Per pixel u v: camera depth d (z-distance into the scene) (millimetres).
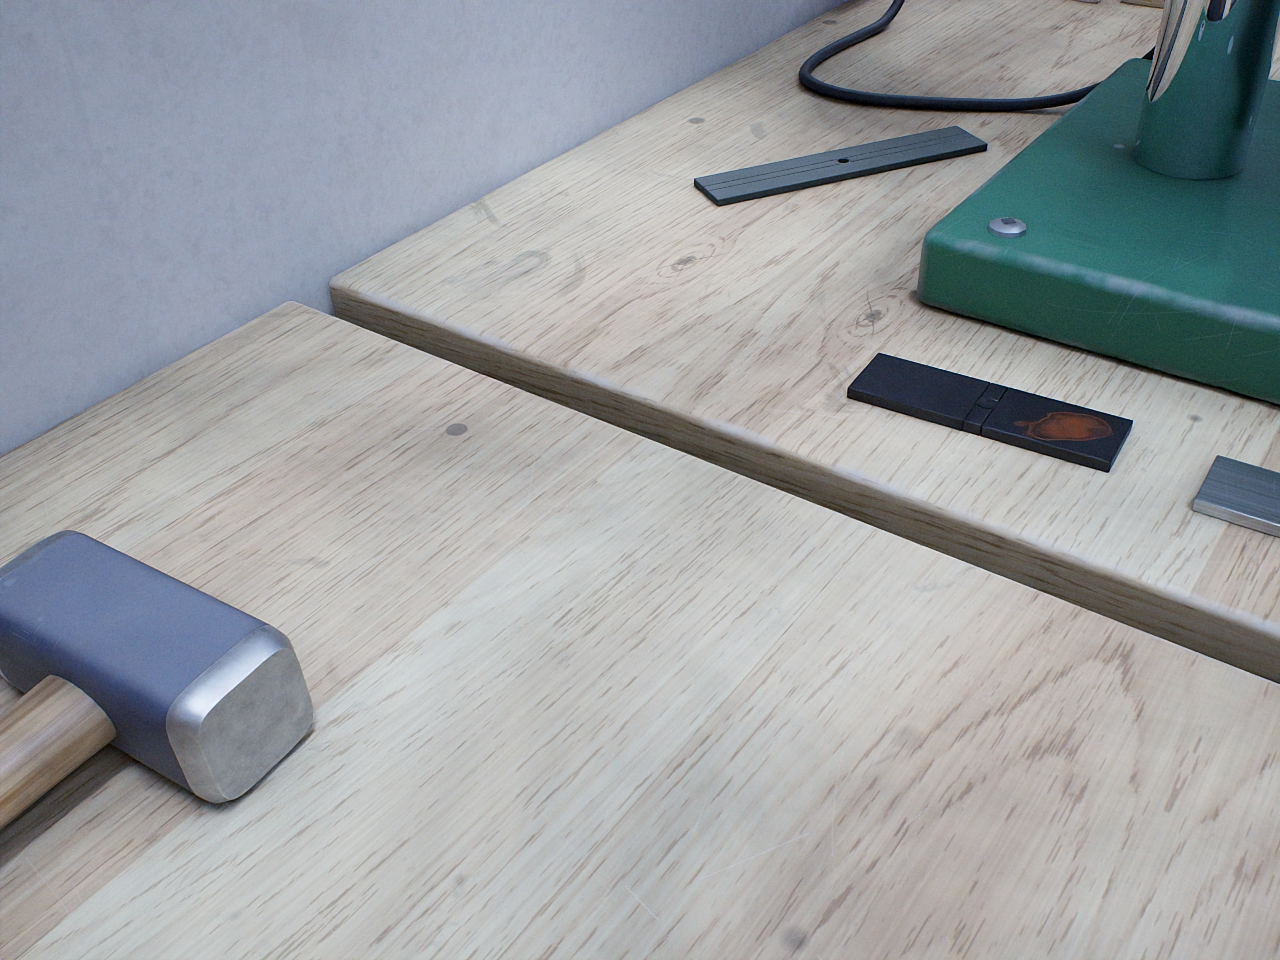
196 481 442
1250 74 506
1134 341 472
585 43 669
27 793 307
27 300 456
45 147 442
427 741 340
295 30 512
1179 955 281
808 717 342
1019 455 437
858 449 443
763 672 357
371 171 573
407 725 345
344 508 426
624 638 370
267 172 525
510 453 449
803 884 300
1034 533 402
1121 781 321
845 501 441
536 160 668
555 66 655
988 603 376
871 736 336
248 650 315
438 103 594
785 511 416
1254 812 312
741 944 287
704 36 760
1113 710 340
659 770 329
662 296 540
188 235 503
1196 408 456
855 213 600
